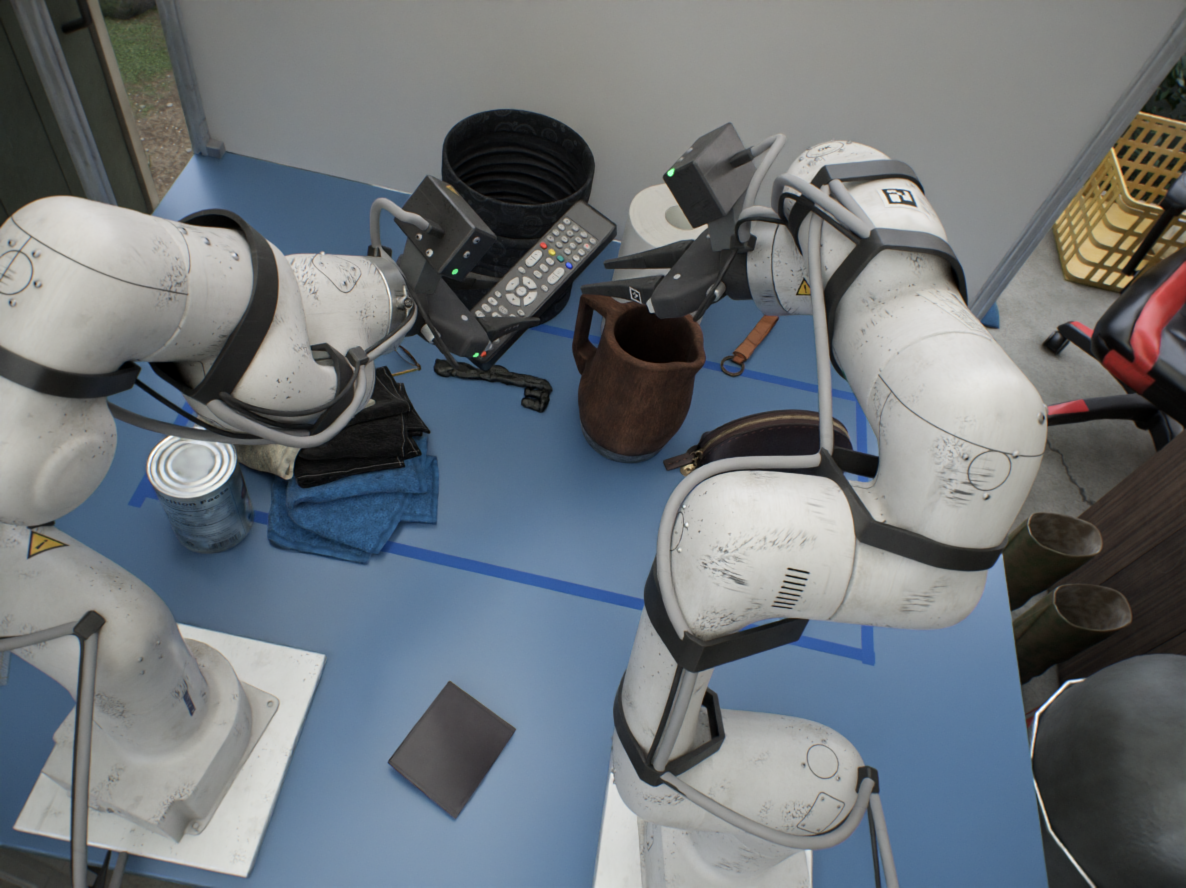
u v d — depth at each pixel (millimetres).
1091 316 2468
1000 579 1032
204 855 734
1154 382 1796
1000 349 454
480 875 768
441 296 733
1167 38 919
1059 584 1867
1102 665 1662
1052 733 1158
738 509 456
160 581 875
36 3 788
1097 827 1060
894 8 947
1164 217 1860
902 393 442
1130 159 3137
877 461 508
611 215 1232
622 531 991
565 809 811
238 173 1227
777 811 563
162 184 2690
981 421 415
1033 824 870
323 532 911
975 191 1109
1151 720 1046
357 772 801
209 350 497
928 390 429
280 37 1092
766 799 561
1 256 394
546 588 936
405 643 878
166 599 866
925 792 872
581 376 1014
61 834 727
